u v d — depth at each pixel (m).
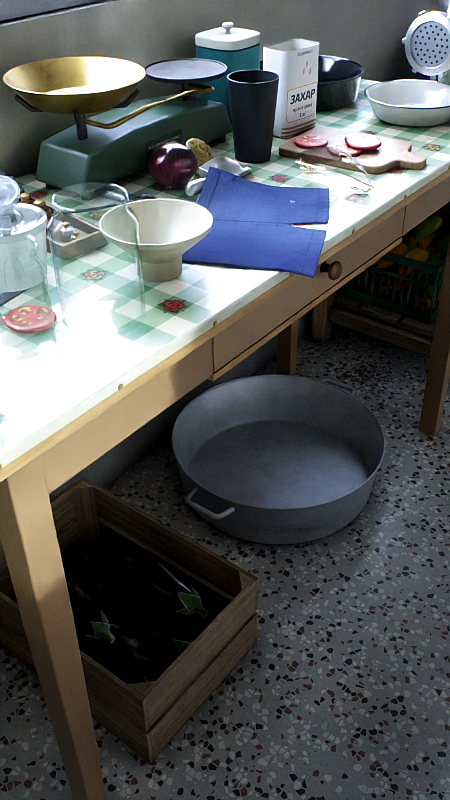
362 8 1.975
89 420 0.799
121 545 1.608
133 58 1.421
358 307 2.243
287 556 1.644
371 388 2.129
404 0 2.129
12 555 0.866
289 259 1.021
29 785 1.258
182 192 1.220
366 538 1.683
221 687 1.396
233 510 1.601
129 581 1.419
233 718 1.347
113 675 1.213
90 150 1.170
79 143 1.193
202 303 0.936
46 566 0.878
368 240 1.281
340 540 1.679
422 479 1.832
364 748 1.301
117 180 1.226
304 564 1.626
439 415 1.929
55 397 0.785
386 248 1.351
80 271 1.007
